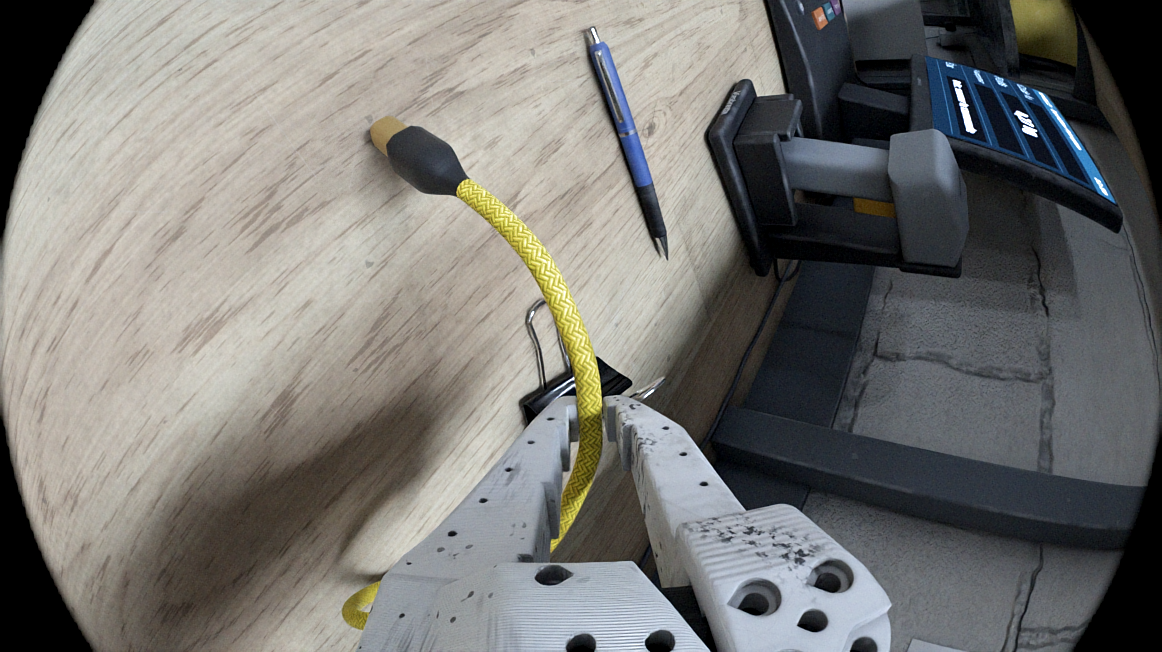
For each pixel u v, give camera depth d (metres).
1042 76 0.634
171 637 0.094
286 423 0.133
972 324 0.384
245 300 0.119
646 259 0.274
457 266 0.177
